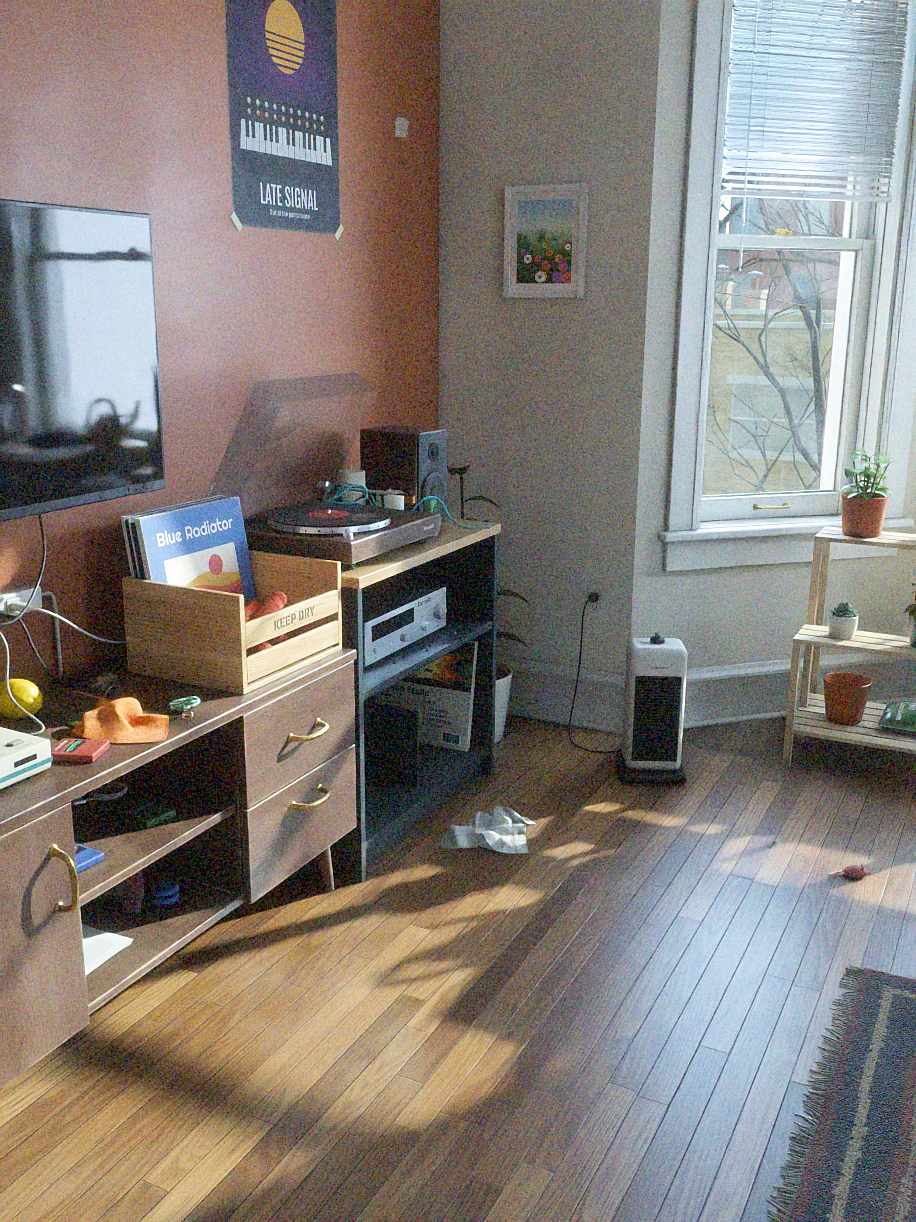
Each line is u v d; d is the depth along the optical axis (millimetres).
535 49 3313
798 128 3371
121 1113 1946
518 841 2934
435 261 3579
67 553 2361
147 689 2284
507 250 3470
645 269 3315
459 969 2373
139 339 2367
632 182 3276
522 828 2977
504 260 3481
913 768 3420
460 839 2899
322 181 2990
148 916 2241
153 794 2319
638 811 3116
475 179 3485
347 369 3210
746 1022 2206
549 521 3633
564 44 3273
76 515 2370
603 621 3627
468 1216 1733
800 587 3751
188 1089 2006
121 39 2318
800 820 3070
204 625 2263
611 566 3573
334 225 3062
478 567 3201
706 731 3701
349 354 3210
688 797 3206
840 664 3858
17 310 2081
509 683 3545
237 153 2677
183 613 2281
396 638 2890
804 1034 2172
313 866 2780
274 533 2632
